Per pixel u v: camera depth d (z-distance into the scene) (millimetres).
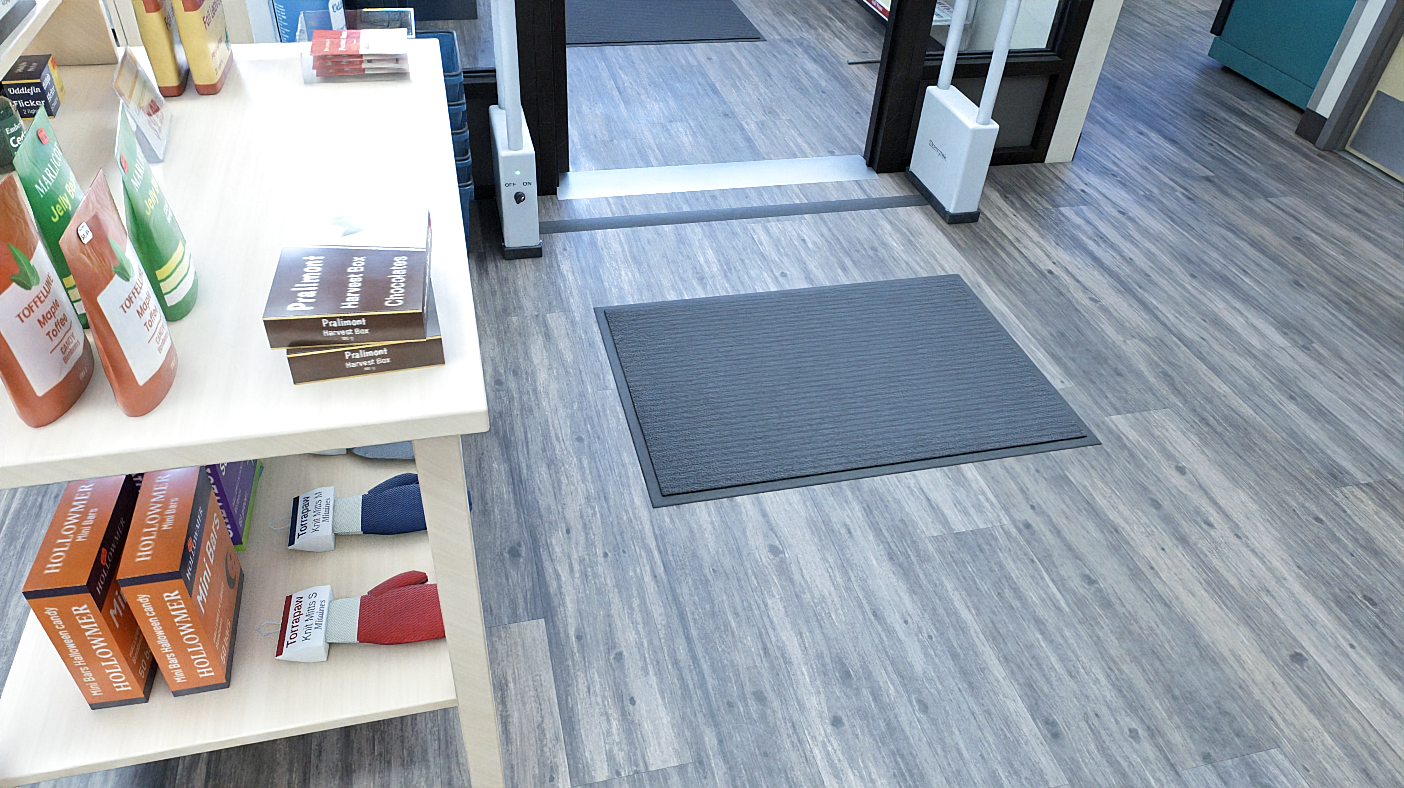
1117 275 2648
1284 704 1596
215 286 1030
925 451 2023
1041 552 1830
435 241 1128
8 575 1650
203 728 1193
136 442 839
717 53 3807
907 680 1590
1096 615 1719
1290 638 1704
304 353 892
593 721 1498
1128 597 1756
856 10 4333
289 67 1507
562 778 1423
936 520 1879
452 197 1212
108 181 1194
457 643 1148
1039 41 3142
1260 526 1918
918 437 2057
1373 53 3182
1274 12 3690
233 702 1223
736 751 1473
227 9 2366
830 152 3156
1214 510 1946
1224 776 1487
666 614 1666
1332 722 1574
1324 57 3505
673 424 2044
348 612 1301
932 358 2282
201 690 1228
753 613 1678
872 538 1833
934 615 1698
